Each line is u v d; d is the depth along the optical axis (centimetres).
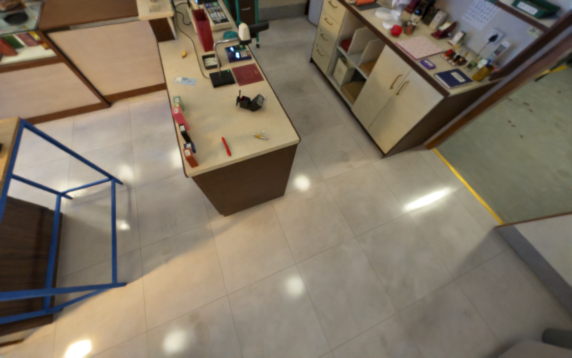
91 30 174.6
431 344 141.7
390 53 166.7
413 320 148.0
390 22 172.9
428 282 160.3
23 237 139.4
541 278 162.7
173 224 174.8
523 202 196.9
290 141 109.1
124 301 147.2
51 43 170.1
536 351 123.7
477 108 171.2
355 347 139.4
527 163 219.4
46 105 209.0
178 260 161.4
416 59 152.6
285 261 163.9
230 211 172.0
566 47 121.6
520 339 144.9
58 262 157.7
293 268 161.7
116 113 232.3
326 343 139.9
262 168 123.9
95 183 176.4
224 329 141.5
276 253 166.6
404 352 139.1
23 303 127.2
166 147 212.5
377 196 194.4
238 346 137.4
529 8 118.6
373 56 205.4
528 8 118.9
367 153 218.1
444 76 141.1
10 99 192.8
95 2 182.2
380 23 176.6
